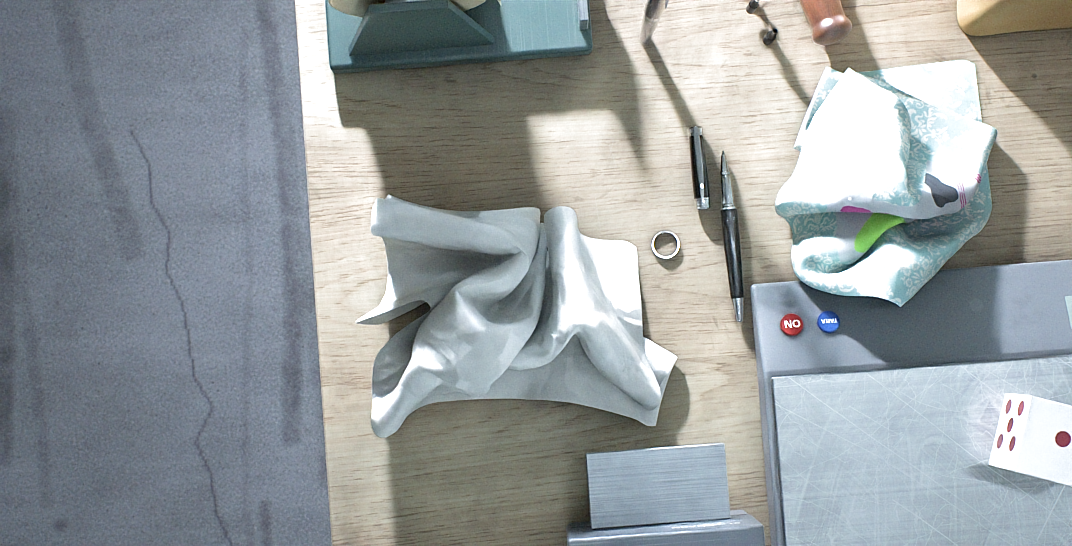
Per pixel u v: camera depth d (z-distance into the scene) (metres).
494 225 0.894
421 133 0.982
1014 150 0.979
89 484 1.818
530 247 0.900
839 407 0.927
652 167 0.980
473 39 0.942
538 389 0.965
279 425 1.821
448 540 0.969
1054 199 0.977
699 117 0.982
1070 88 0.981
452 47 0.961
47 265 1.832
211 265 1.831
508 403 0.973
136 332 1.827
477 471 0.971
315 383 1.823
